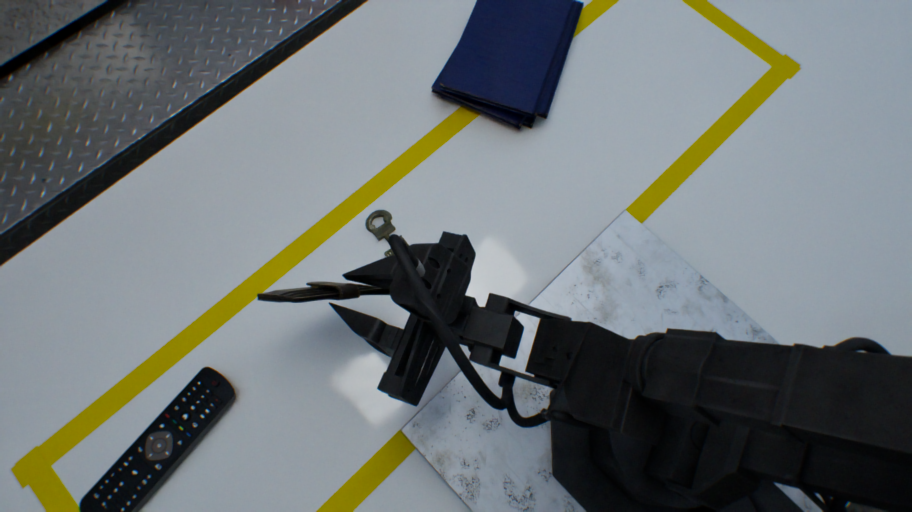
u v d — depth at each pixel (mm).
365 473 564
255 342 608
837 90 721
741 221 659
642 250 627
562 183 674
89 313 618
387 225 648
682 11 762
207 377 574
